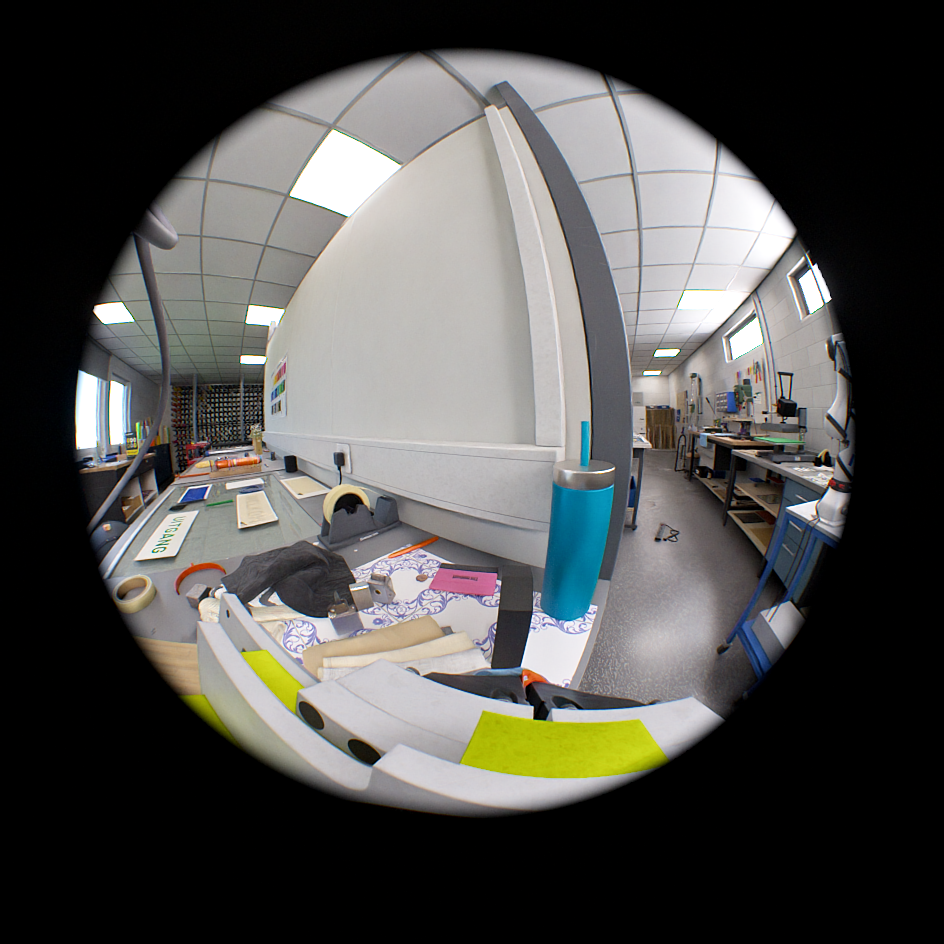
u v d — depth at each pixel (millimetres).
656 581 1081
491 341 396
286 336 1432
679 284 1575
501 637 159
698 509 1877
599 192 827
